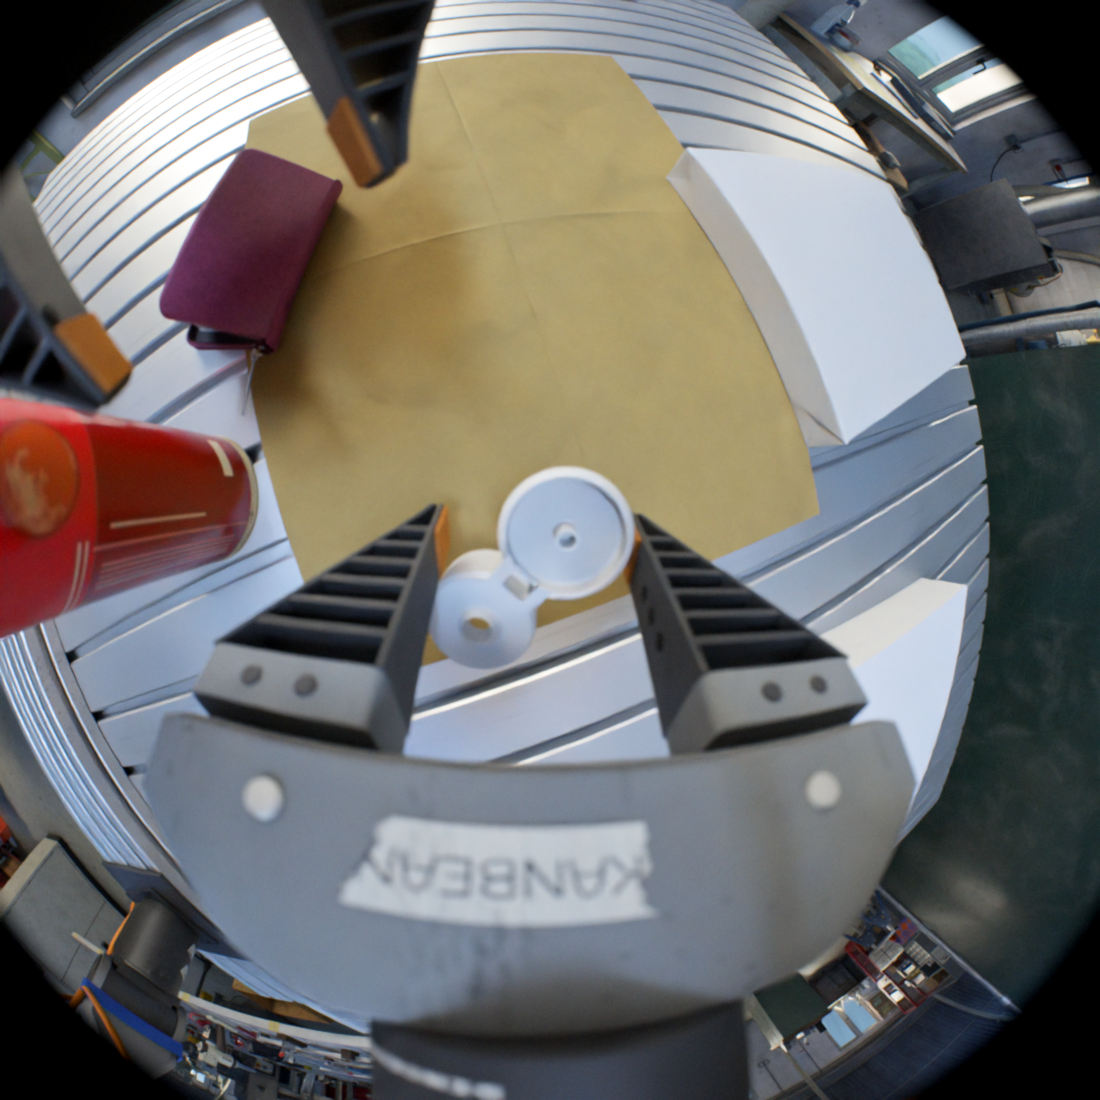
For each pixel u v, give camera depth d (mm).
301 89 113
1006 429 337
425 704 204
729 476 208
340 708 55
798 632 78
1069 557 247
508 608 117
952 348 205
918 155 702
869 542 239
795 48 275
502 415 182
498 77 144
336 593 84
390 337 167
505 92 148
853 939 1539
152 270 123
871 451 231
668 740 79
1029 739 311
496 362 178
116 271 114
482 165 159
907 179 978
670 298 189
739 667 81
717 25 148
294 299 153
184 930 117
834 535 237
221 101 91
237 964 151
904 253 184
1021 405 289
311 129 128
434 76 135
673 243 185
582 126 163
